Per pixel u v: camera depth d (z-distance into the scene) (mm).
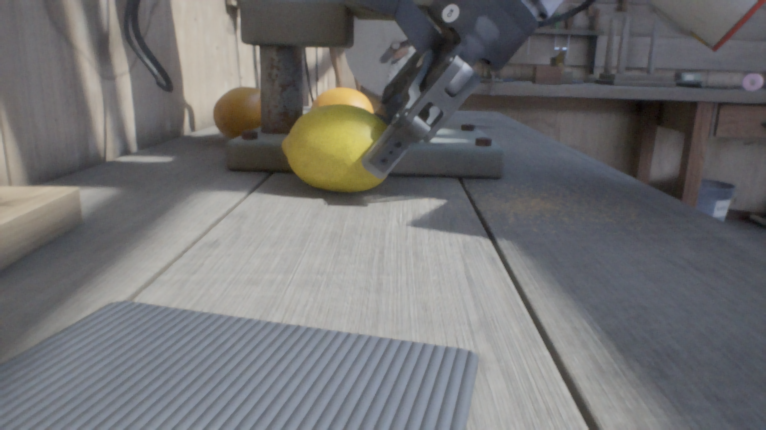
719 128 2273
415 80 424
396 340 217
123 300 258
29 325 229
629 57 2744
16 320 233
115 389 180
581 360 214
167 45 756
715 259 333
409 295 271
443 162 546
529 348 223
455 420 169
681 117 2534
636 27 2708
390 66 978
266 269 300
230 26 1036
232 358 200
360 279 289
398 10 422
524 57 2755
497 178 552
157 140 734
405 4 421
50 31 499
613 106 2785
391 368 197
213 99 954
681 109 2536
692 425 176
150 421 164
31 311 242
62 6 515
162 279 282
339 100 752
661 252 344
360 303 260
